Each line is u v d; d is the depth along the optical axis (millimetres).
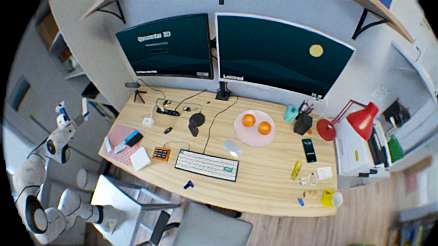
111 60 626
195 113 778
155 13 437
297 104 818
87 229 735
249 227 691
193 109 807
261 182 587
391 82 354
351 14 244
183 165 607
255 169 620
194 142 693
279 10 371
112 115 1020
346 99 632
